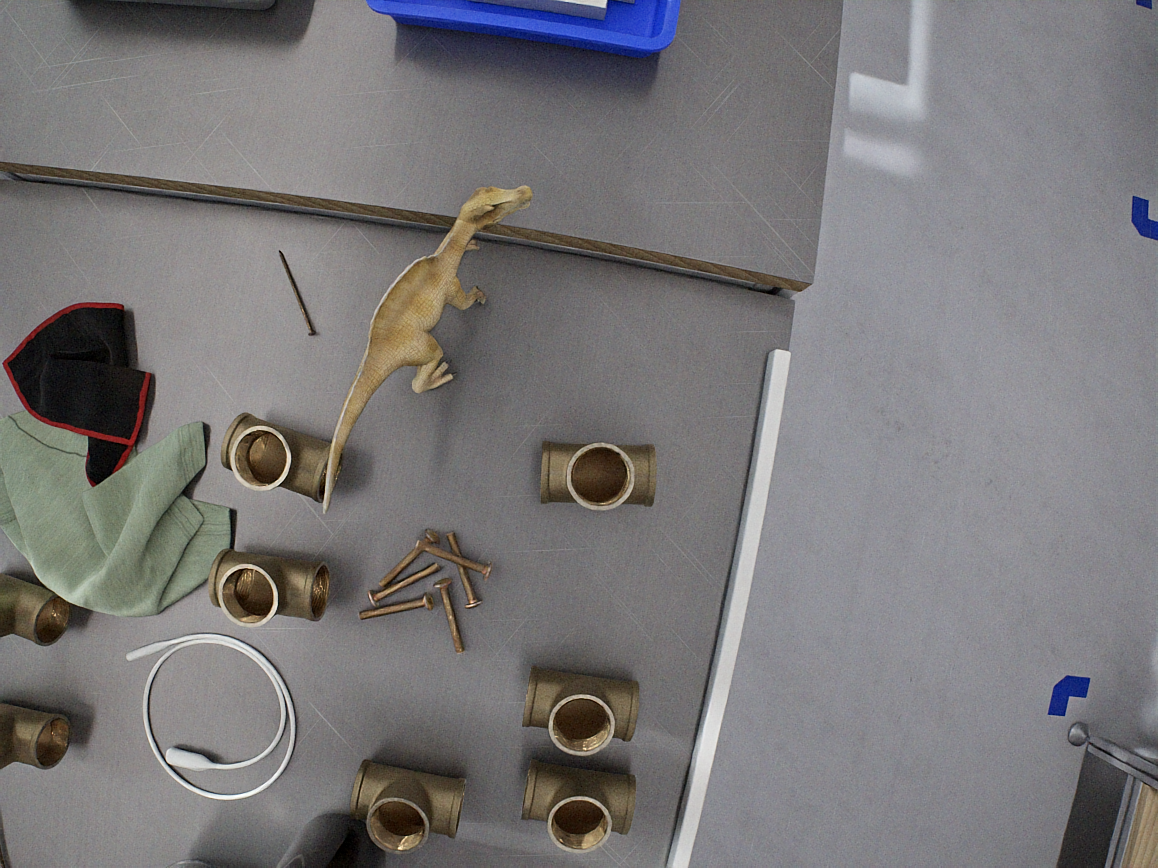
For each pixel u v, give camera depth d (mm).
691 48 530
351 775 546
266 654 550
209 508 553
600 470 552
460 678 550
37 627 535
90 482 542
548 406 559
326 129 526
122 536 512
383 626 551
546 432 558
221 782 545
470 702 549
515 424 558
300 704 548
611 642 552
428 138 526
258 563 497
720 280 567
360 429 557
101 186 567
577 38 491
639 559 554
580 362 560
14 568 551
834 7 533
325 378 559
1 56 529
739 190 526
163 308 560
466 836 544
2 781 543
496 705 549
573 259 563
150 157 525
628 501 520
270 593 543
